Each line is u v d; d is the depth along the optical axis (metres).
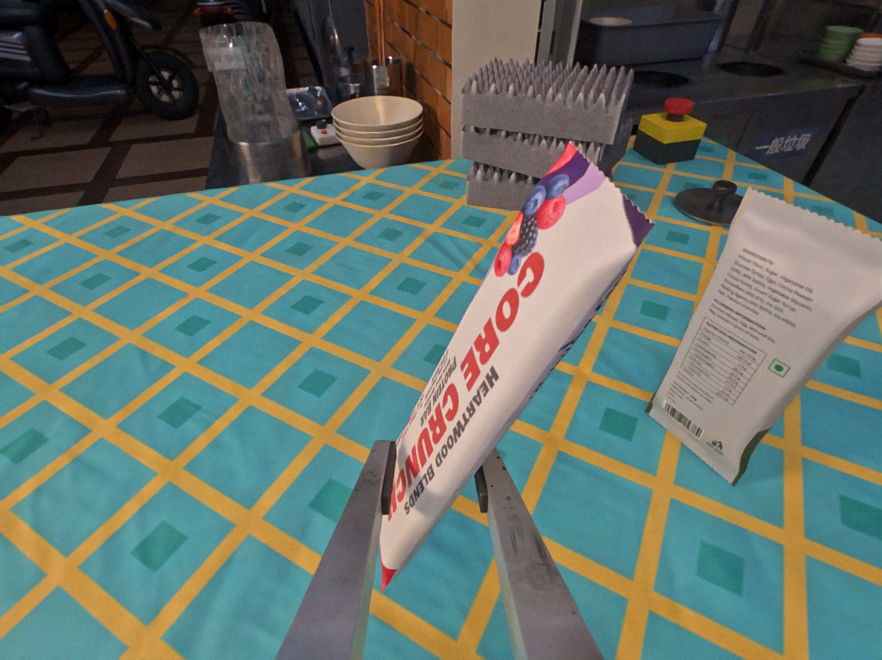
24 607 0.267
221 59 3.210
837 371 0.392
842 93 1.110
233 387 0.388
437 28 0.765
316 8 2.921
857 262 0.205
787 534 0.292
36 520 0.305
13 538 0.297
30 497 0.317
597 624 0.256
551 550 0.286
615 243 0.082
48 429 0.359
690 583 0.271
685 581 0.272
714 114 1.050
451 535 0.294
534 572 0.093
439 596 0.268
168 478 0.327
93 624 0.260
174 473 0.330
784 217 0.224
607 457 0.334
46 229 0.589
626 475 0.323
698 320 0.272
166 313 0.462
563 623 0.081
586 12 1.338
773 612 0.260
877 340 0.419
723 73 1.196
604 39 1.197
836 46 1.203
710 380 0.280
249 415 0.367
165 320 0.454
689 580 0.273
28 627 0.259
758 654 0.245
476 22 0.698
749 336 0.248
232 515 0.306
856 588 0.268
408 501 0.140
